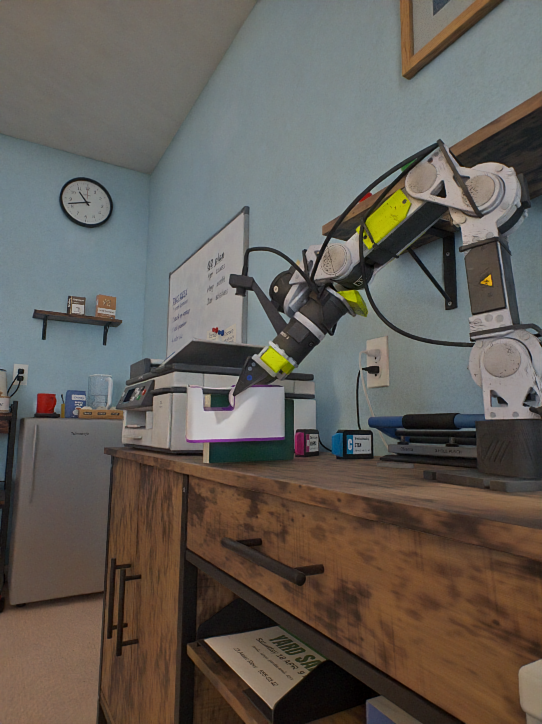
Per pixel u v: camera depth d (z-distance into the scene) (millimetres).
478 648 319
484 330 526
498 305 526
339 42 1332
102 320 2717
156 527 946
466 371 885
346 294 681
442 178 576
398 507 361
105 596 1282
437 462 773
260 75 1767
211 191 2118
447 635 341
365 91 1213
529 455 476
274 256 1565
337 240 1268
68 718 1313
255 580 586
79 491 2213
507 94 855
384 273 1099
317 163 1383
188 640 783
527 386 492
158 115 2527
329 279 744
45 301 2716
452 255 925
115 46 2073
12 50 2102
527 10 833
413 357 1002
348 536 442
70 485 2197
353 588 431
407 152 1065
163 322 2605
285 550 533
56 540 2144
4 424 2153
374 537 412
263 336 1588
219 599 822
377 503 381
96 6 1878
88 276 2850
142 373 1239
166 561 878
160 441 1000
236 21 1939
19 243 2682
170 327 2442
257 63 1798
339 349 1224
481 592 320
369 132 1186
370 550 415
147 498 1015
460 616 333
